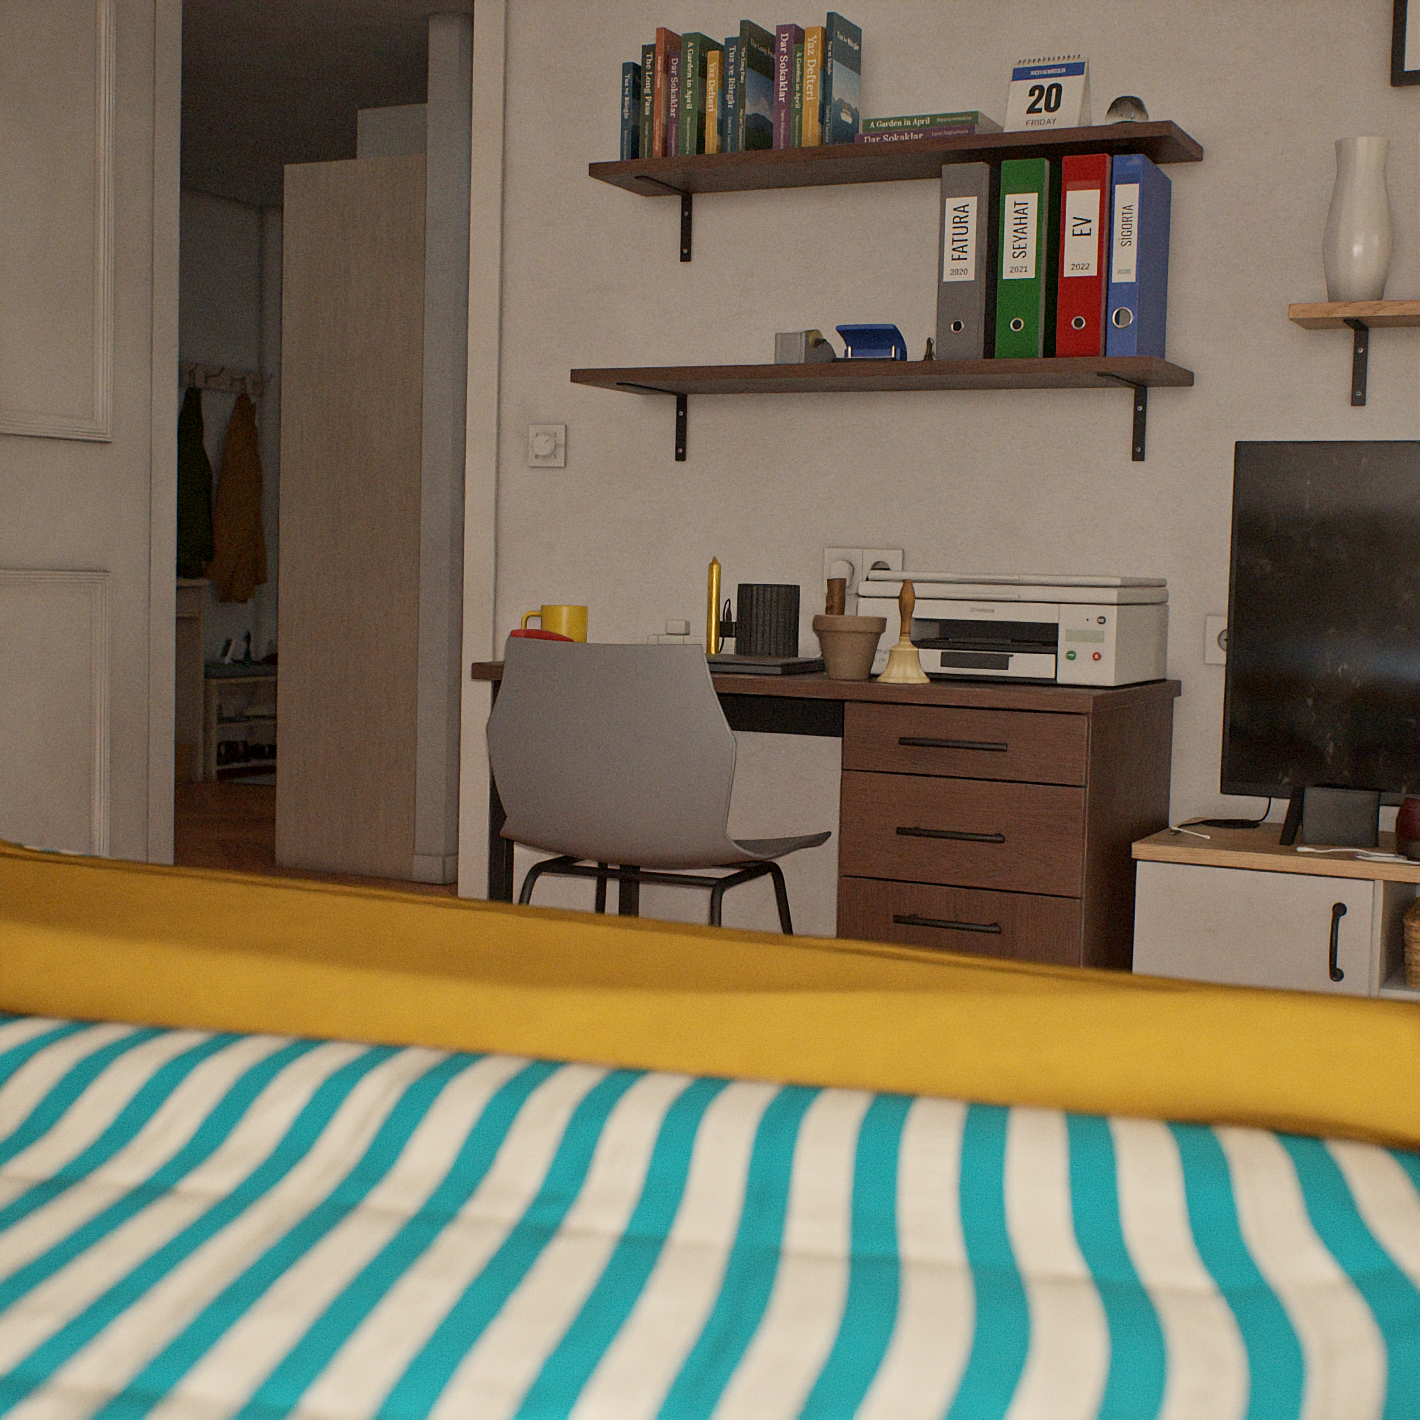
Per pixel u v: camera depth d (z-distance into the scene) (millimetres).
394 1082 1021
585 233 3954
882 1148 940
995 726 3044
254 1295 774
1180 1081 983
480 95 4029
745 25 3601
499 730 3218
